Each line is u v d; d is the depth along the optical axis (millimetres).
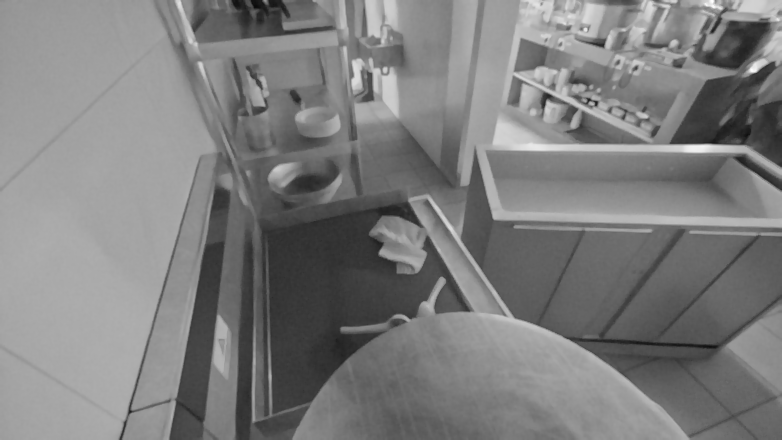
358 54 5186
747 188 1378
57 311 360
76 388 362
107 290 446
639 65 2315
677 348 1558
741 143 2020
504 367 371
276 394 743
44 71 421
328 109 1406
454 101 2441
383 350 398
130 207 545
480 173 1384
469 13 2005
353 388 364
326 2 1691
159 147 706
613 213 1400
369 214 1227
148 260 563
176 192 741
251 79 1437
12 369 299
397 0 3104
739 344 1651
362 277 996
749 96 1929
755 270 1187
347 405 350
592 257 1210
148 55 757
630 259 1201
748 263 1167
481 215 1337
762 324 1730
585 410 335
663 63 2211
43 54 426
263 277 998
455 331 413
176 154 790
